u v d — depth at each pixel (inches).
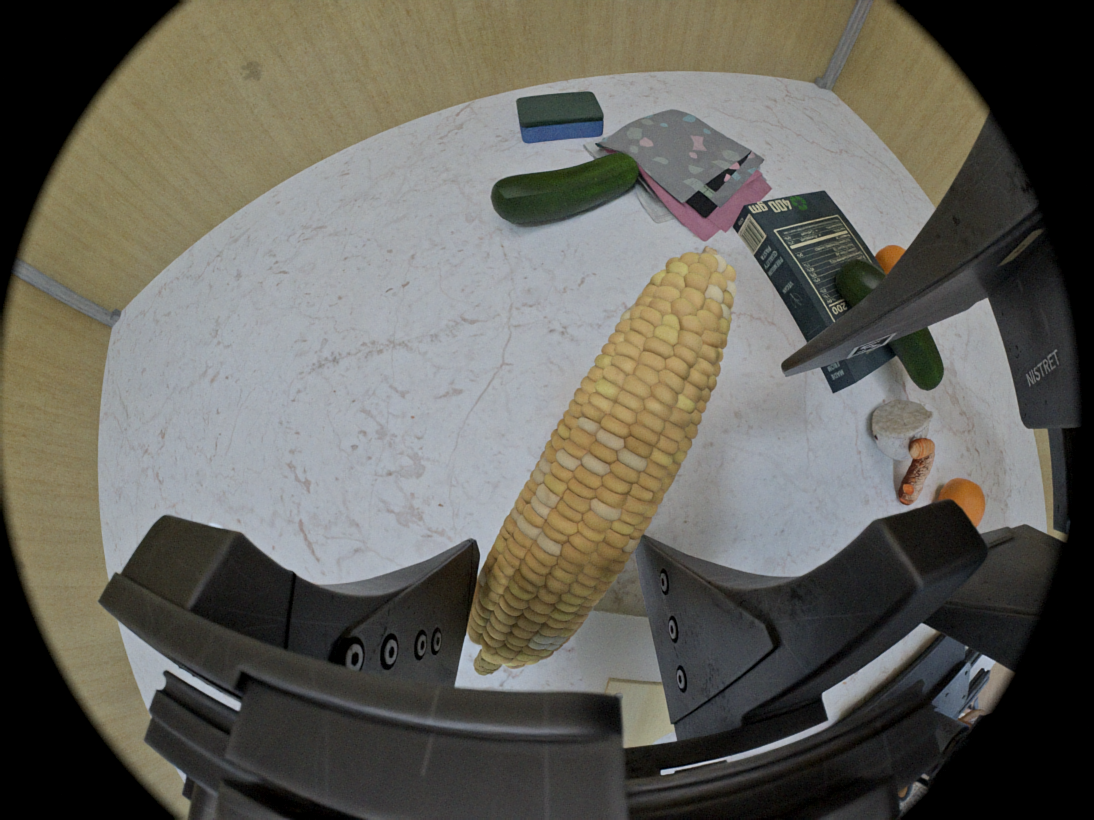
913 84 8.61
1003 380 9.72
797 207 11.03
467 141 14.58
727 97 14.75
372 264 13.20
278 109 11.34
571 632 4.92
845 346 2.80
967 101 5.66
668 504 10.43
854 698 7.88
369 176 14.61
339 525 10.99
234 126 10.75
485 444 11.25
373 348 12.31
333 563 10.70
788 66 14.43
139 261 13.60
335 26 8.70
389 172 14.52
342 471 11.39
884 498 9.64
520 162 13.91
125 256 12.49
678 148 12.83
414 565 3.70
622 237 12.60
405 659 2.68
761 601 2.00
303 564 10.75
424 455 11.31
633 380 4.11
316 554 10.80
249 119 10.92
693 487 10.48
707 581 2.89
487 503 10.84
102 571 10.72
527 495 4.85
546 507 4.54
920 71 7.43
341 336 12.56
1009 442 8.97
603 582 4.66
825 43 11.72
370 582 2.95
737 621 2.22
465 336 12.11
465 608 4.58
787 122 14.15
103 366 14.36
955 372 10.26
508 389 11.59
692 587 3.13
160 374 13.41
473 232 13.12
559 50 13.51
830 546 9.55
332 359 12.38
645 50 13.98
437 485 11.07
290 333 12.86
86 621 7.94
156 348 13.90
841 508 9.79
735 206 12.54
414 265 12.99
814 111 14.53
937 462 9.57
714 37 12.90
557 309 12.09
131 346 14.38
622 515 4.31
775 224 10.88
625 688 8.53
